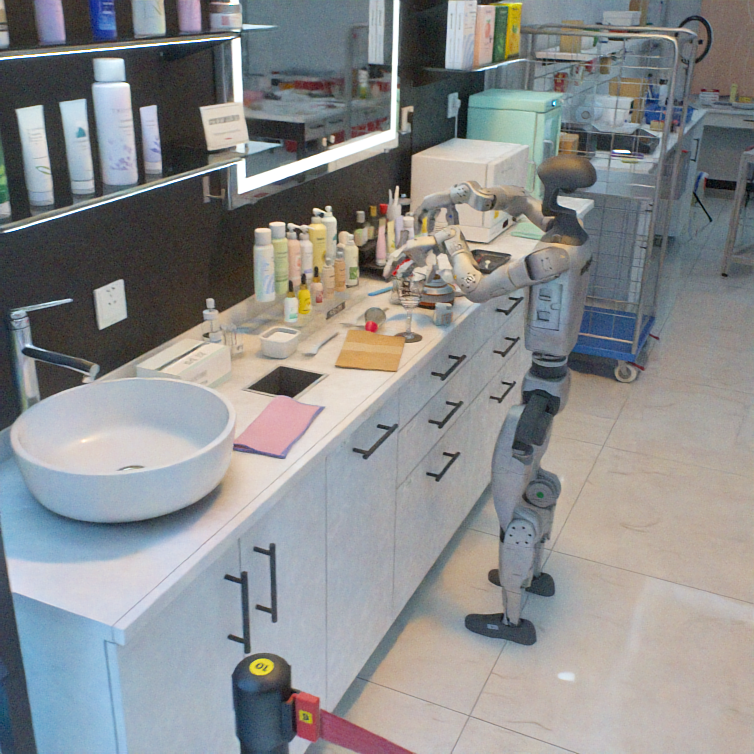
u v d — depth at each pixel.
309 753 2.198
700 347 4.650
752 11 7.471
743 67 7.637
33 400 1.688
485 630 2.591
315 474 1.848
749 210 7.393
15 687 1.243
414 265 2.429
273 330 2.271
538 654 2.531
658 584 2.834
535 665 2.491
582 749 2.228
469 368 2.701
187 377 1.952
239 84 2.168
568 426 3.807
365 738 1.081
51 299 1.653
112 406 1.776
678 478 3.433
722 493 3.341
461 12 2.956
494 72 3.985
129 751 1.414
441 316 2.439
